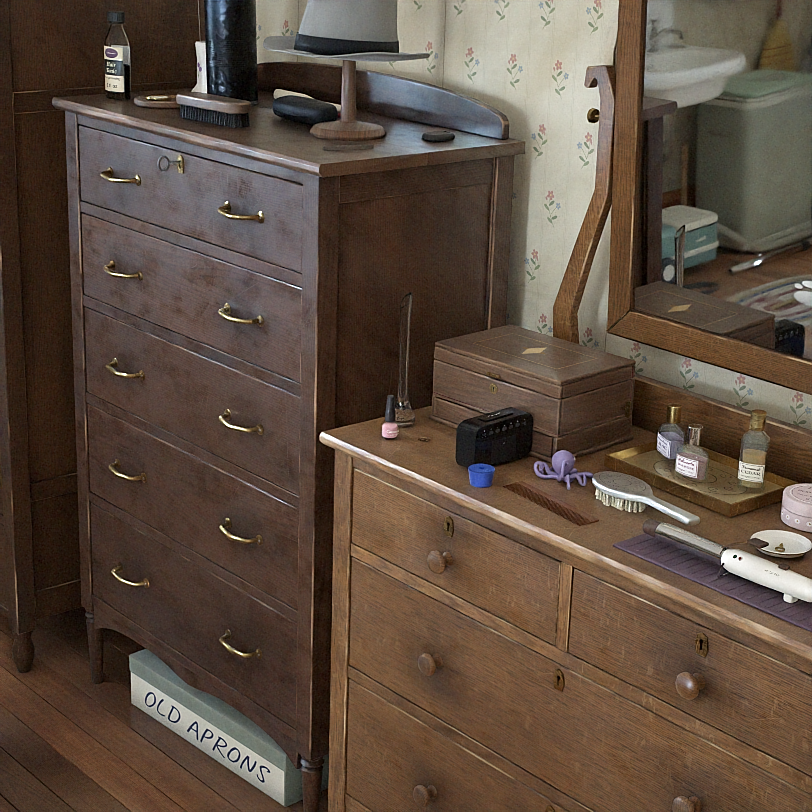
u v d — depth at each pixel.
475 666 2.519
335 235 2.697
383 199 2.758
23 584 3.574
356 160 2.659
